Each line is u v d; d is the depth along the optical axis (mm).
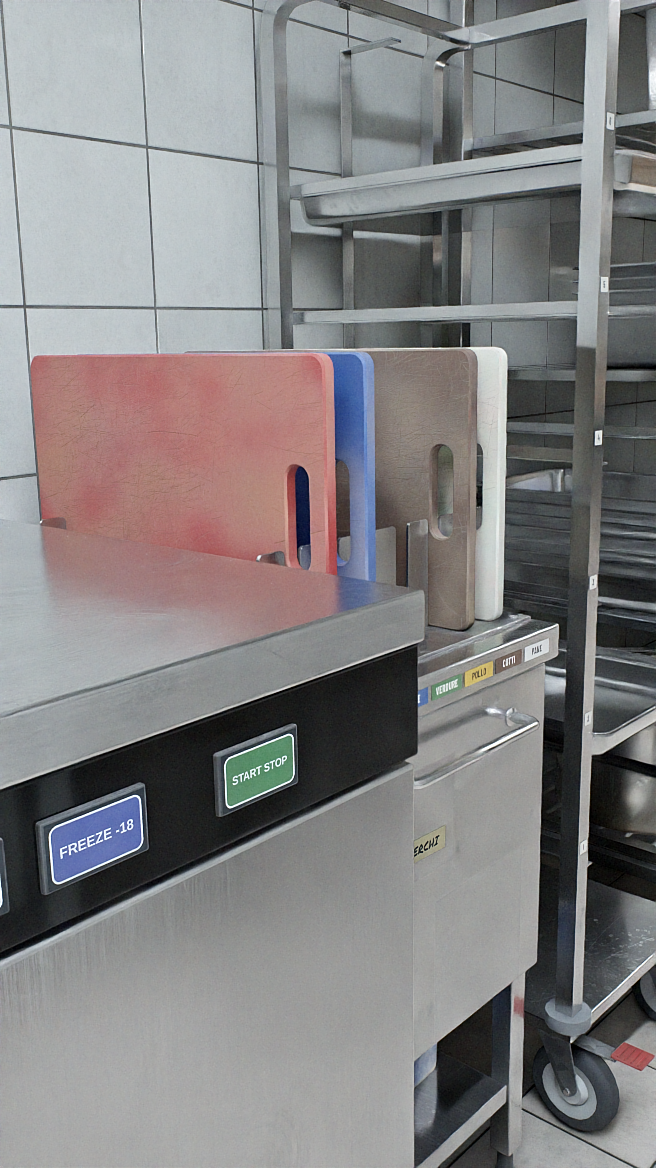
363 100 1691
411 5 1744
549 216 1488
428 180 1368
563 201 1323
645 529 1784
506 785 1214
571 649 1318
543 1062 1498
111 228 1379
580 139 1803
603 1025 1715
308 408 973
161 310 1455
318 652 626
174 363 1081
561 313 1275
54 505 1263
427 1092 1348
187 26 1424
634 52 2283
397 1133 767
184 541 1120
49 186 1305
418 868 1106
